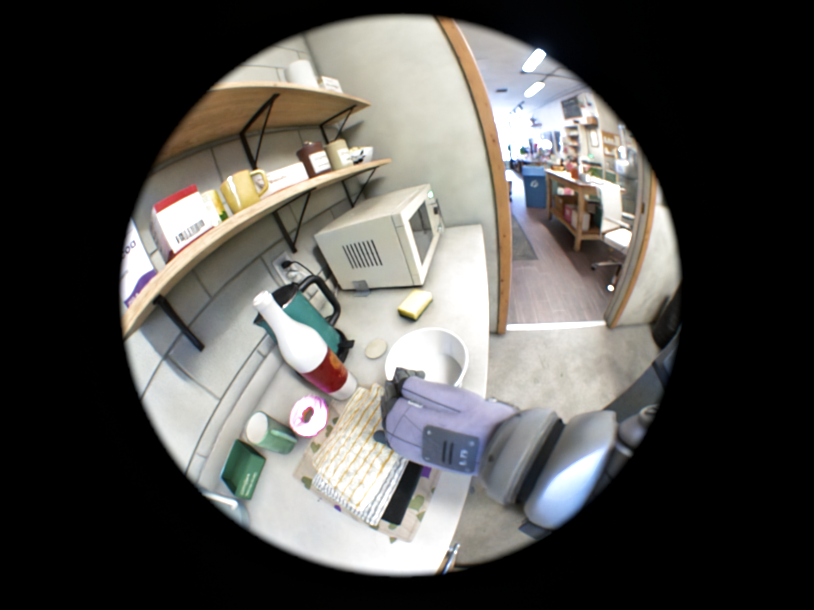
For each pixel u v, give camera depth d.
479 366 0.365
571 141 2.715
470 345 0.412
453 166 0.779
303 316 0.397
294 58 0.347
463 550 0.335
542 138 4.538
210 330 0.340
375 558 0.103
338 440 0.277
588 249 1.737
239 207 0.293
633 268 0.645
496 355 1.269
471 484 0.670
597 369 0.827
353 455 0.247
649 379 0.151
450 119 0.624
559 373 0.963
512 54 0.933
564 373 0.945
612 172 1.787
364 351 0.491
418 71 0.478
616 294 0.866
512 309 1.533
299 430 0.310
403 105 0.624
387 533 0.148
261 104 0.254
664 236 0.373
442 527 0.144
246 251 0.447
